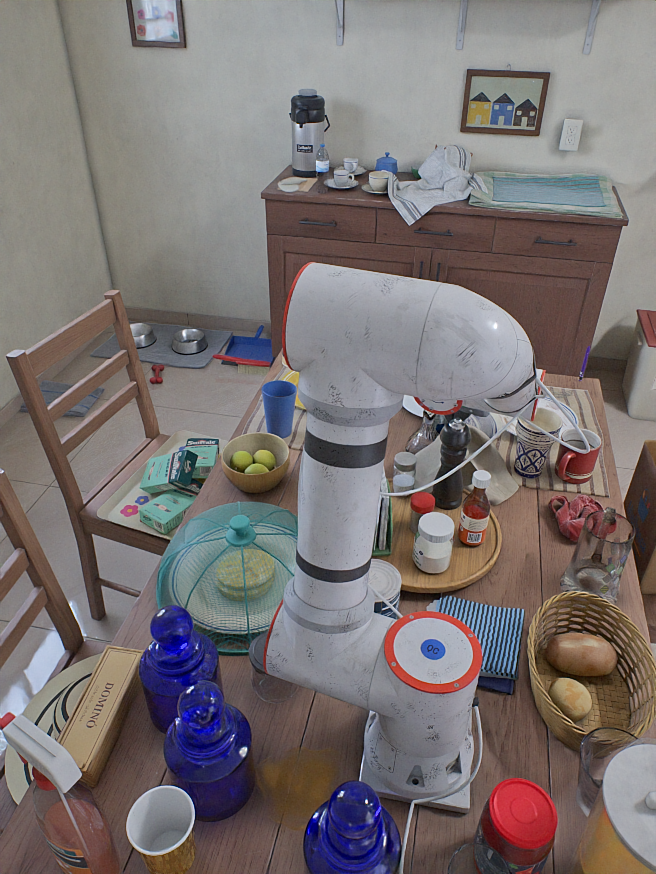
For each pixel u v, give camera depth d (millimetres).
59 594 1364
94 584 1958
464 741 876
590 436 1418
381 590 1039
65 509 2461
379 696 810
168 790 813
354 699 829
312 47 2772
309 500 764
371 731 909
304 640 821
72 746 907
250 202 3205
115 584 1937
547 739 966
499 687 1023
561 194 2680
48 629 2033
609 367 3287
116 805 885
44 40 2827
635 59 2562
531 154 2827
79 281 3321
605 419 1619
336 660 823
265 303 3498
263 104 2939
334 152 2992
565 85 2659
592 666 1015
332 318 656
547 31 2570
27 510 2455
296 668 842
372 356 653
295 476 1436
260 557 1195
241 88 2921
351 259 2809
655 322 2876
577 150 2781
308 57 2796
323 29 2726
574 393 1706
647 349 2771
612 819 662
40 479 2598
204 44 2852
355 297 653
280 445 1438
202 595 1161
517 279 2705
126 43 2916
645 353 2791
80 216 3255
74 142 3128
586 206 2549
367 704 826
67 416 2944
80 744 909
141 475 1894
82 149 3197
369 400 684
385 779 883
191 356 3370
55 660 1944
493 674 1038
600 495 1390
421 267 2711
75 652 1442
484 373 642
